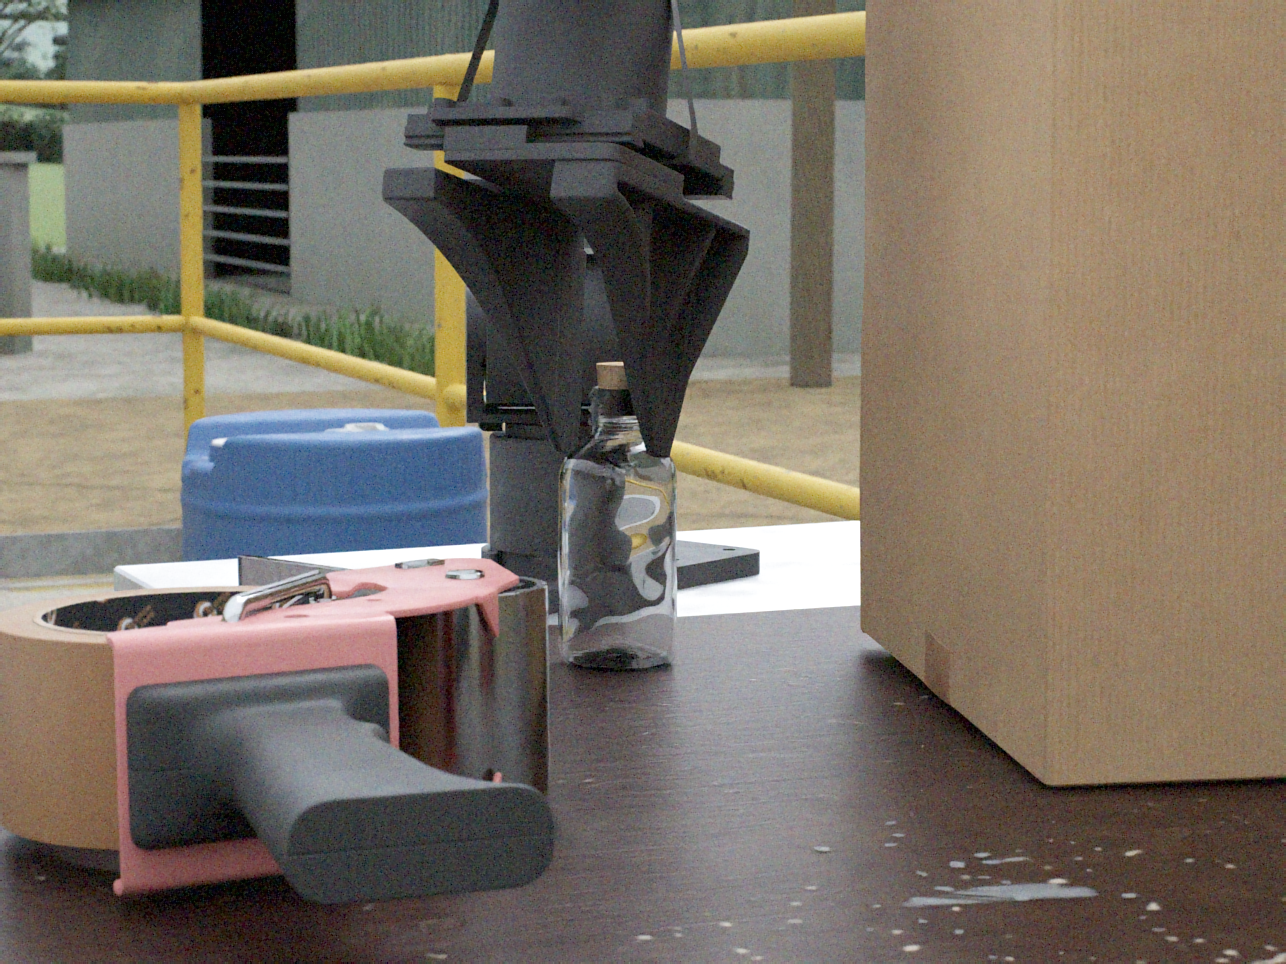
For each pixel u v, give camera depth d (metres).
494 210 0.882
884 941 0.600
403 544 3.038
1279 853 0.676
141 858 0.620
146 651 0.617
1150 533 0.733
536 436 1.150
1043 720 0.739
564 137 0.838
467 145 0.845
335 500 3.008
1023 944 0.597
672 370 0.906
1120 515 0.731
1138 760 0.742
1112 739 0.740
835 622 1.006
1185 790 0.742
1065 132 0.716
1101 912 0.623
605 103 0.834
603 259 0.858
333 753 0.577
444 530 3.074
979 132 0.787
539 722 0.706
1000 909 0.625
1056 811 0.718
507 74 0.869
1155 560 0.735
